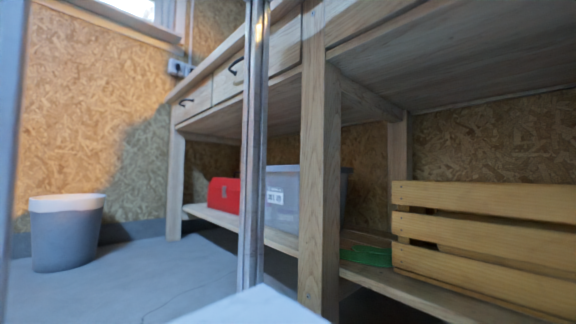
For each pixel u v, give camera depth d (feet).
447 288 1.370
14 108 0.743
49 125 3.569
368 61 1.604
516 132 2.203
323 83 1.586
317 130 1.604
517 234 1.154
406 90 2.123
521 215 1.148
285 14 1.932
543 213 1.095
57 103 3.636
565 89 1.933
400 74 1.795
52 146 3.586
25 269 2.987
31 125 3.437
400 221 1.566
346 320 2.095
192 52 5.165
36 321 1.978
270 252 3.860
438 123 2.701
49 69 3.582
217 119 3.464
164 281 2.753
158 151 4.635
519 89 2.036
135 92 4.380
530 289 1.113
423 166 2.798
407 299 1.316
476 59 1.542
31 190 3.423
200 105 3.316
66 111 3.706
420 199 1.484
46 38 3.567
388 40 1.351
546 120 2.062
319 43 1.632
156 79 4.639
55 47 3.634
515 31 1.241
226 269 3.138
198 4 5.287
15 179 0.803
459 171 2.525
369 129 3.365
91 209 3.177
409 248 1.516
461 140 2.525
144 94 4.484
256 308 0.923
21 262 3.205
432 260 1.417
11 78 0.739
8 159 0.731
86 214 3.118
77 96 3.803
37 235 2.867
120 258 3.438
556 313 1.050
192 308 2.222
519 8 1.074
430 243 2.150
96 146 3.959
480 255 1.278
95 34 3.983
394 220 1.596
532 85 1.943
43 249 2.871
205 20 5.398
